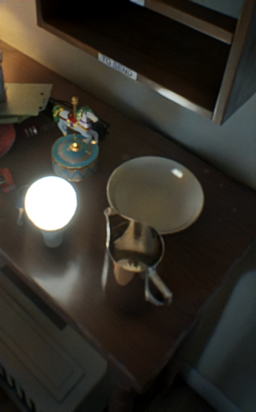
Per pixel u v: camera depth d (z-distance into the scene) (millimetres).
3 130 717
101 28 583
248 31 391
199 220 638
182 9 432
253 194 680
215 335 999
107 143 747
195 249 601
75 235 607
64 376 915
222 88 439
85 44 551
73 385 906
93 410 1020
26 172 688
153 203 650
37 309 1024
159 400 1158
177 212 640
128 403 684
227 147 700
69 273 564
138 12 622
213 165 740
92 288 551
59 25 582
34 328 987
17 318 1000
